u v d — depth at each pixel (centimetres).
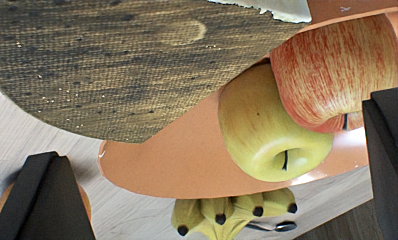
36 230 11.9
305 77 38.4
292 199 68.1
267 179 46.9
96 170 61.4
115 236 84.5
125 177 46.5
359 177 85.0
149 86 24.5
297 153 46.5
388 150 11.8
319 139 44.5
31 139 52.0
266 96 44.2
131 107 25.8
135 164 47.0
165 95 25.5
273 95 44.1
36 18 19.0
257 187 55.5
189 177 52.2
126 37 21.0
